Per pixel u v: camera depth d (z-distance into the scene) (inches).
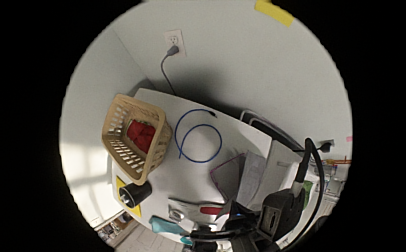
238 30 3.00
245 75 8.24
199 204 9.43
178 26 3.34
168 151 10.46
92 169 5.16
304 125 8.38
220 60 7.53
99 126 7.38
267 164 10.85
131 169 6.34
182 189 9.75
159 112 6.26
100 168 7.84
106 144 6.06
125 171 5.44
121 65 6.67
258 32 2.34
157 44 5.84
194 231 2.53
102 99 6.37
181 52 7.34
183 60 8.97
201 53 7.19
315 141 8.21
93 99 4.20
